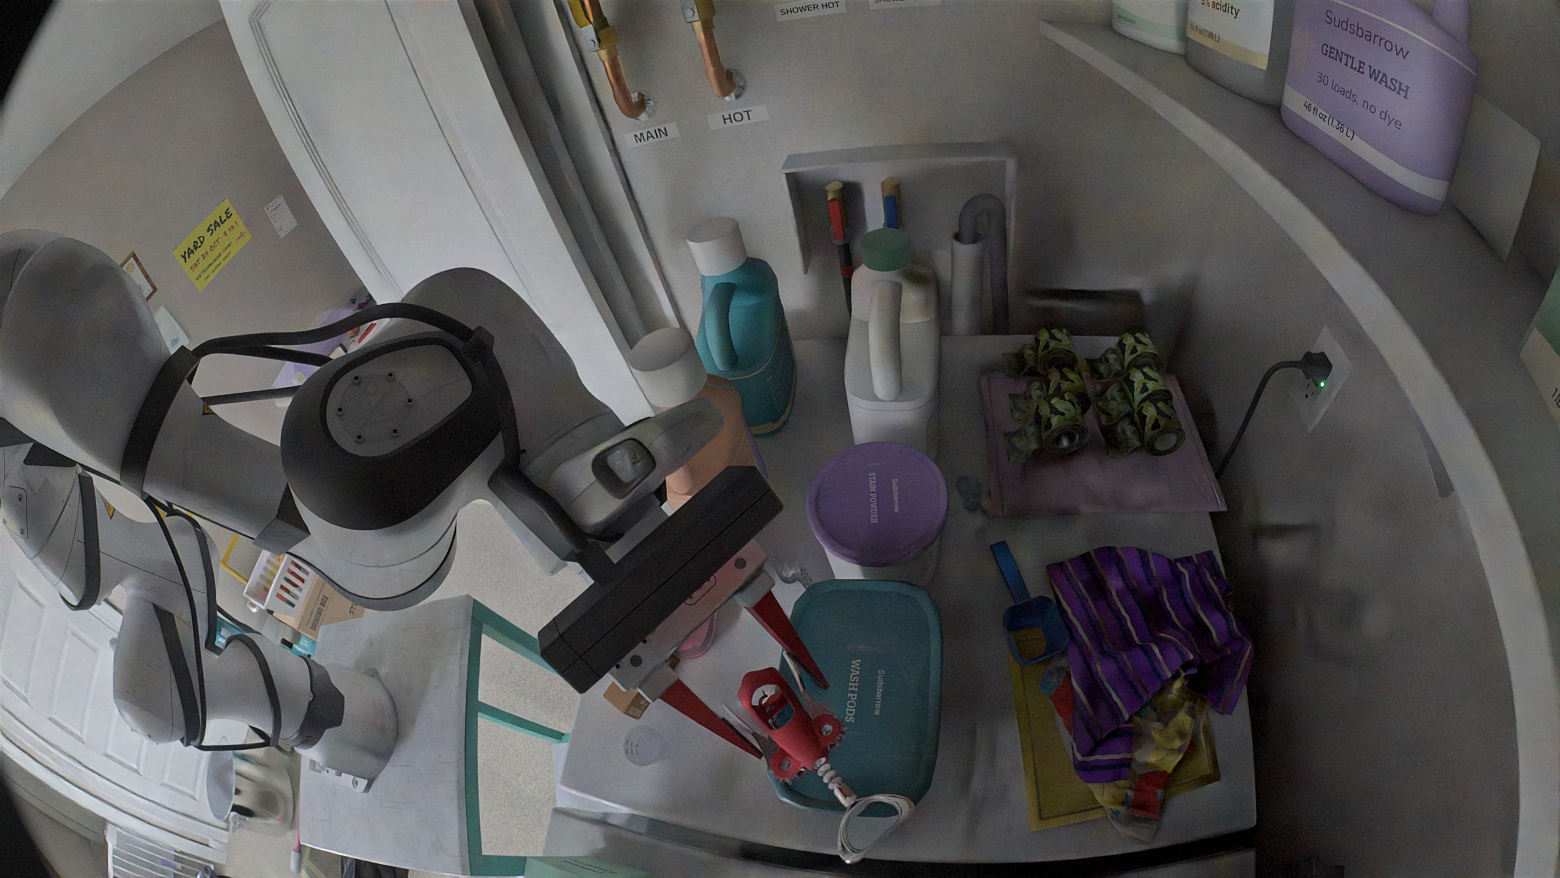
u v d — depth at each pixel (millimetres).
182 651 221
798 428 704
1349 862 213
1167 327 814
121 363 97
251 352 183
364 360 173
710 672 511
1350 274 125
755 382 621
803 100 629
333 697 409
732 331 632
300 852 1011
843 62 578
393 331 208
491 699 1480
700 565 218
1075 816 355
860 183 717
